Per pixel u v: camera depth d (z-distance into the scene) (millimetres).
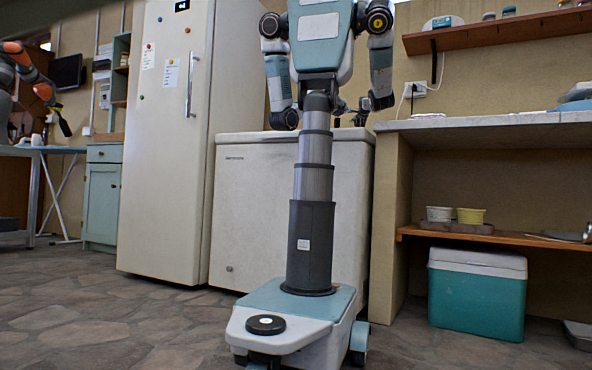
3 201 3255
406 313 1579
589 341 1244
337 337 860
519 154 1703
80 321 1300
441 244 1576
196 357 1064
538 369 1100
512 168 1714
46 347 1083
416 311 1620
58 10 169
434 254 1433
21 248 2632
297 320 853
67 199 3390
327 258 1088
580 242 1267
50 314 1350
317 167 1081
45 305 1450
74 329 1223
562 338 1372
